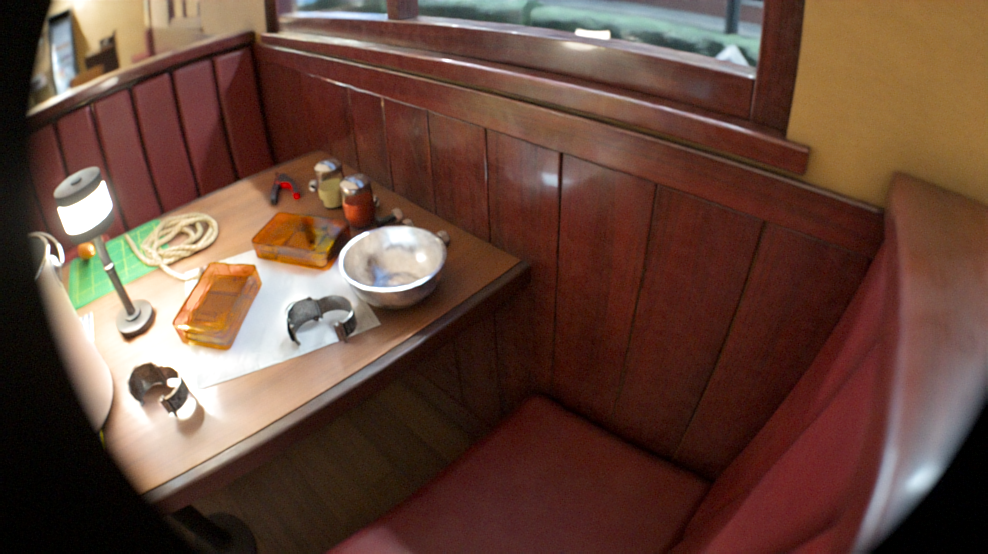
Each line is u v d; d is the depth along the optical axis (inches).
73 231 14.95
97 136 35.79
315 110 43.04
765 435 17.91
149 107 41.17
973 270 7.72
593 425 30.18
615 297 25.38
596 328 27.25
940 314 6.70
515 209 28.23
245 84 51.95
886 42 12.61
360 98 36.09
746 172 17.87
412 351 22.38
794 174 16.95
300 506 34.32
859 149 14.68
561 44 23.58
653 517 22.44
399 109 32.79
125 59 247.85
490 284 27.29
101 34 221.09
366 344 22.28
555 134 23.88
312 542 30.50
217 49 47.03
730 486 17.56
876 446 4.86
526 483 25.48
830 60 14.46
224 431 15.40
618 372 27.36
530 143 25.62
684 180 19.96
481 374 39.06
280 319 23.12
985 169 10.73
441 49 29.62
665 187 21.06
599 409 30.00
